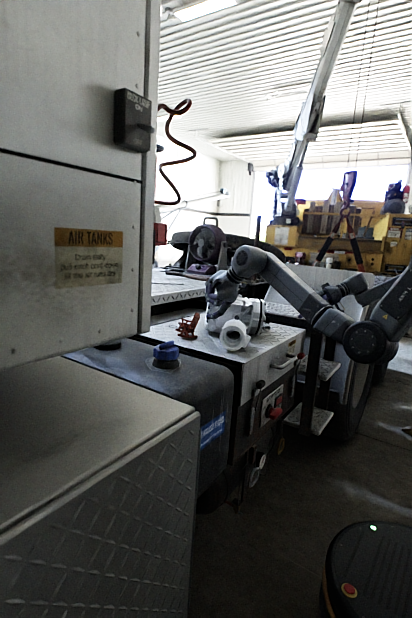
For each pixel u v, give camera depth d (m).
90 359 1.065
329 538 1.668
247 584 1.421
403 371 4.008
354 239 4.717
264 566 1.504
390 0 6.409
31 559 0.434
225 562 1.511
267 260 1.137
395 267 6.149
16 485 0.478
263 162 18.807
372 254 5.750
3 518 0.423
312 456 2.302
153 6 0.674
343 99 10.921
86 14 0.567
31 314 0.572
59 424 0.632
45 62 0.526
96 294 0.674
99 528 0.525
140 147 0.664
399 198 7.403
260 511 1.808
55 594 0.473
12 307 0.545
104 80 0.613
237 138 14.854
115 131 0.638
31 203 0.543
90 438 0.596
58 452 0.553
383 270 5.736
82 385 0.795
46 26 0.519
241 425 1.199
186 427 0.679
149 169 0.734
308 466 2.196
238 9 6.970
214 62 9.138
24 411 0.669
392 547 1.315
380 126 12.143
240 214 20.399
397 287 0.839
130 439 0.600
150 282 0.793
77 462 0.532
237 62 9.070
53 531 0.455
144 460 0.588
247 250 1.097
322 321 0.965
